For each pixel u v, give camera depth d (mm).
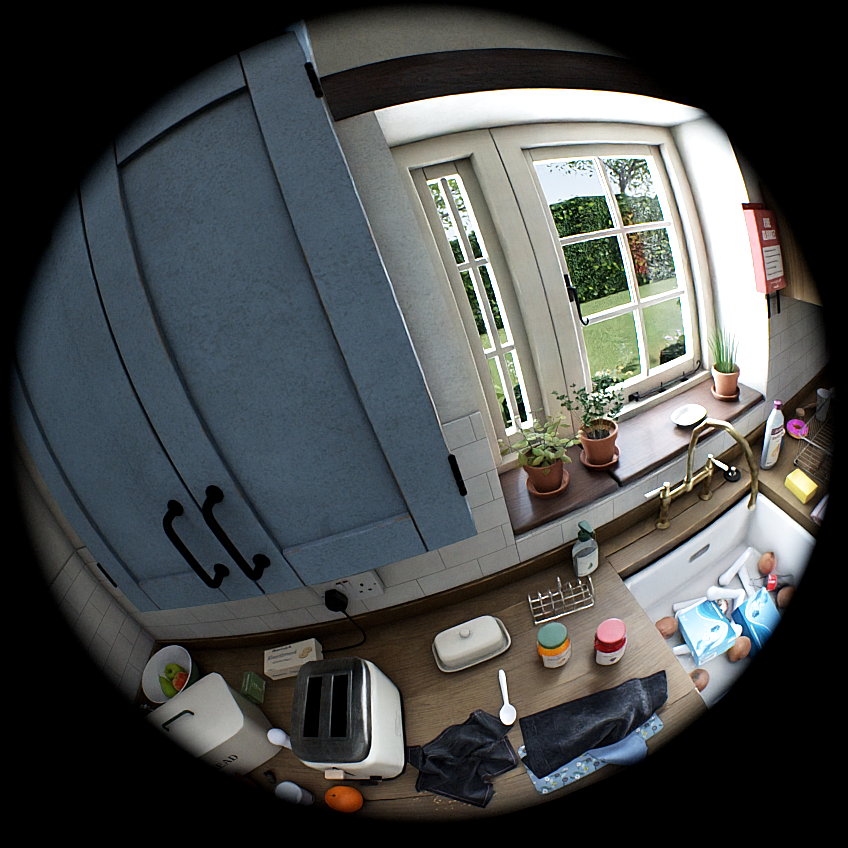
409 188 768
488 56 447
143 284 265
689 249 924
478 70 461
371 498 385
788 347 790
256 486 363
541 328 935
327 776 372
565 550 869
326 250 285
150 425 315
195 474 339
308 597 829
